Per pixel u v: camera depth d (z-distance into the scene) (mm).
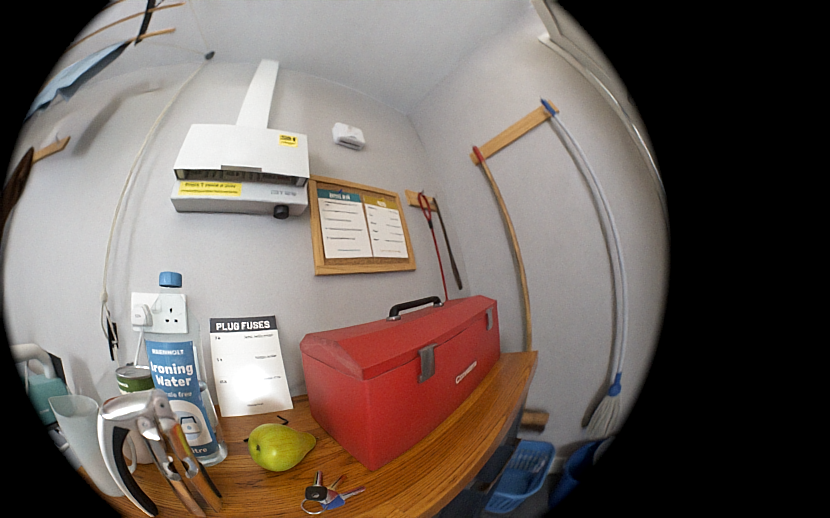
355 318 496
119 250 273
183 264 350
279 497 82
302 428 235
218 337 334
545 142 377
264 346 365
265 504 68
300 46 595
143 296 279
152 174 349
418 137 1042
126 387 123
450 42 493
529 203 512
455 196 866
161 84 391
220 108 493
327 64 727
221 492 68
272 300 421
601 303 194
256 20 389
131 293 270
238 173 399
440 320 265
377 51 644
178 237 358
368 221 594
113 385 169
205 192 353
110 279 245
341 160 646
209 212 407
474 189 760
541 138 388
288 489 97
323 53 654
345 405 180
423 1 281
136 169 324
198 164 319
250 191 401
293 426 241
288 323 421
